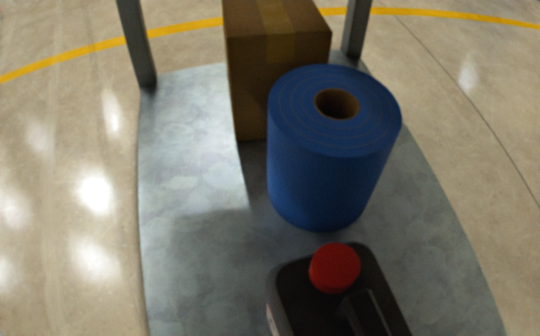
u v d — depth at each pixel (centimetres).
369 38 132.8
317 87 50.5
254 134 71.3
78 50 127.5
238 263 56.4
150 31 133.6
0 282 64.7
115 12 148.3
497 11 175.9
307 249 58.3
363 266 33.3
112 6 153.4
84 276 69.8
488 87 119.0
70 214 79.7
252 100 63.5
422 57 127.1
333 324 29.5
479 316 49.6
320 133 44.9
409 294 53.1
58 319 62.1
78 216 79.5
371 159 44.3
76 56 124.5
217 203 63.4
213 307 51.5
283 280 32.5
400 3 159.1
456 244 58.7
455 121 104.9
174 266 55.4
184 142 72.1
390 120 46.9
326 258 30.2
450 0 172.7
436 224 61.4
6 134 97.0
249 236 59.5
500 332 47.1
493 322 48.5
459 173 91.6
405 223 61.6
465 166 93.3
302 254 57.7
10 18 164.5
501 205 84.9
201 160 69.3
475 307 50.7
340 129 45.5
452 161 94.3
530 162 95.5
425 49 131.4
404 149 72.7
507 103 113.9
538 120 109.6
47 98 108.2
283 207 58.7
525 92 120.4
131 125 99.3
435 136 100.2
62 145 94.1
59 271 69.6
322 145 43.7
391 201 64.5
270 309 35.4
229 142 72.3
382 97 49.9
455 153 96.3
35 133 97.2
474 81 120.4
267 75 59.3
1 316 59.0
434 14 155.4
